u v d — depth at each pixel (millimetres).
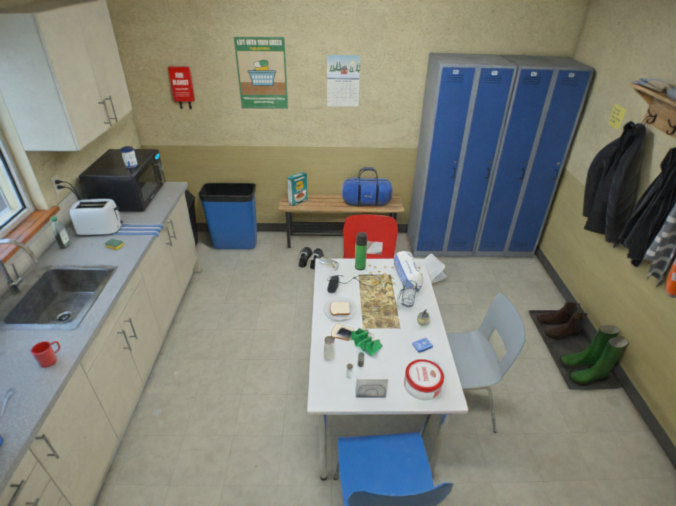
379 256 3397
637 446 2625
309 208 4099
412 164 4185
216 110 3850
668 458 2559
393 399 2034
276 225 4548
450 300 3728
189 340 3284
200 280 3883
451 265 4149
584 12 3445
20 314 2274
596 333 3015
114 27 3446
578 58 3570
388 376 2145
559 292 3845
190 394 2883
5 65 2206
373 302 2596
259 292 3765
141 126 3918
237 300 3673
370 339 2319
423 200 3895
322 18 3445
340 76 3704
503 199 3903
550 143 3604
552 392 2953
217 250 4276
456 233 4105
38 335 2074
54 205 2760
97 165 3032
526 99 3391
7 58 2187
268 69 3660
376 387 2008
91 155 3188
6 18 2082
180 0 3349
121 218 2997
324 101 3824
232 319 3482
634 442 2647
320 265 2864
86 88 2536
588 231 3435
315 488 2391
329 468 2487
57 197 2790
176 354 3167
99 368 2236
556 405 2866
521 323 2350
